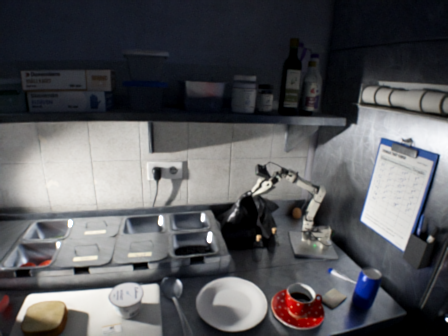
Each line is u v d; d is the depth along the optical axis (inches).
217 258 34.91
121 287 28.14
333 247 43.08
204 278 34.79
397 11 30.59
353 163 41.00
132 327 26.03
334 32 43.52
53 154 40.54
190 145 45.49
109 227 39.86
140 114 31.97
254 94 35.68
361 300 29.82
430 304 27.84
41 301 27.76
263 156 49.54
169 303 30.34
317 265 38.44
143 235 38.36
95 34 36.52
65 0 33.93
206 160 47.10
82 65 37.44
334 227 46.14
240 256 39.73
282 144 49.65
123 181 44.79
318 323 27.46
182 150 45.45
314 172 51.82
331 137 46.22
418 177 29.28
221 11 39.58
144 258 33.35
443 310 26.89
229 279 33.79
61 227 41.05
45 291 30.06
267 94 35.83
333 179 46.09
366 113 37.77
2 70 34.68
